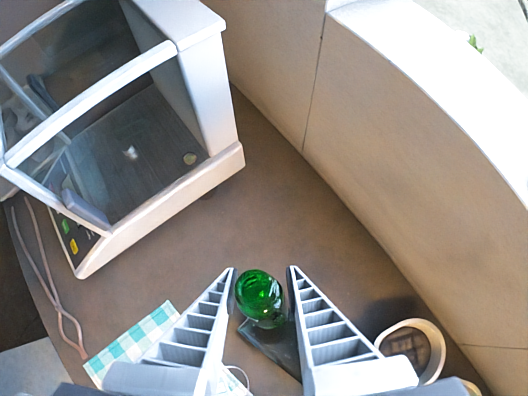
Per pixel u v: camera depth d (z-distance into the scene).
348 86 0.325
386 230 0.447
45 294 0.471
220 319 0.103
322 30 0.299
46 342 0.525
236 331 0.447
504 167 0.205
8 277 1.317
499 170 0.205
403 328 0.411
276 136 0.567
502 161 0.207
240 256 0.490
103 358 0.430
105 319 0.456
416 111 0.258
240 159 0.486
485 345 0.340
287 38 0.363
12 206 0.540
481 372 0.381
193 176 0.443
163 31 0.245
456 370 0.395
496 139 0.215
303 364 0.085
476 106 0.228
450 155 0.250
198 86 0.312
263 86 0.518
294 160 0.547
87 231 0.431
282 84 0.456
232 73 0.599
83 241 0.433
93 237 0.424
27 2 0.532
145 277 0.482
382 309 0.447
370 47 0.257
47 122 0.215
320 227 0.502
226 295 0.121
